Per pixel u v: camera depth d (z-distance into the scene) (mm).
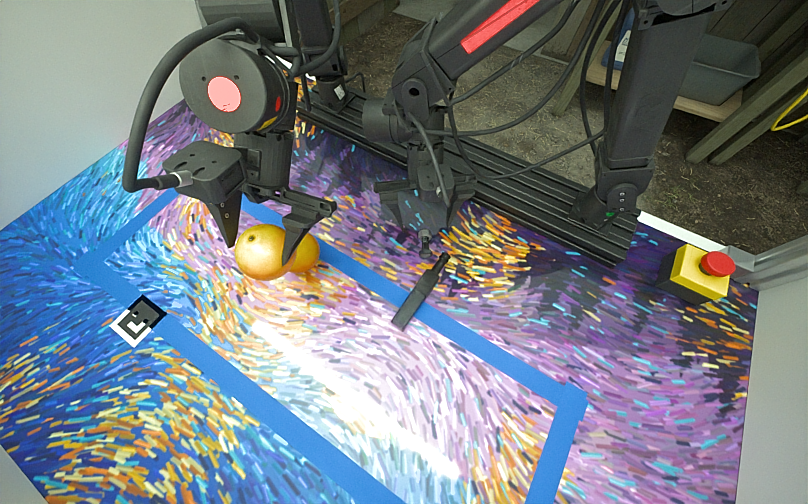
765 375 439
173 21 665
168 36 671
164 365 476
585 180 1554
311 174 646
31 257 564
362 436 431
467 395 453
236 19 208
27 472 416
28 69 525
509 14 282
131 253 565
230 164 246
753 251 1363
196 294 528
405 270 544
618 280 531
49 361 481
